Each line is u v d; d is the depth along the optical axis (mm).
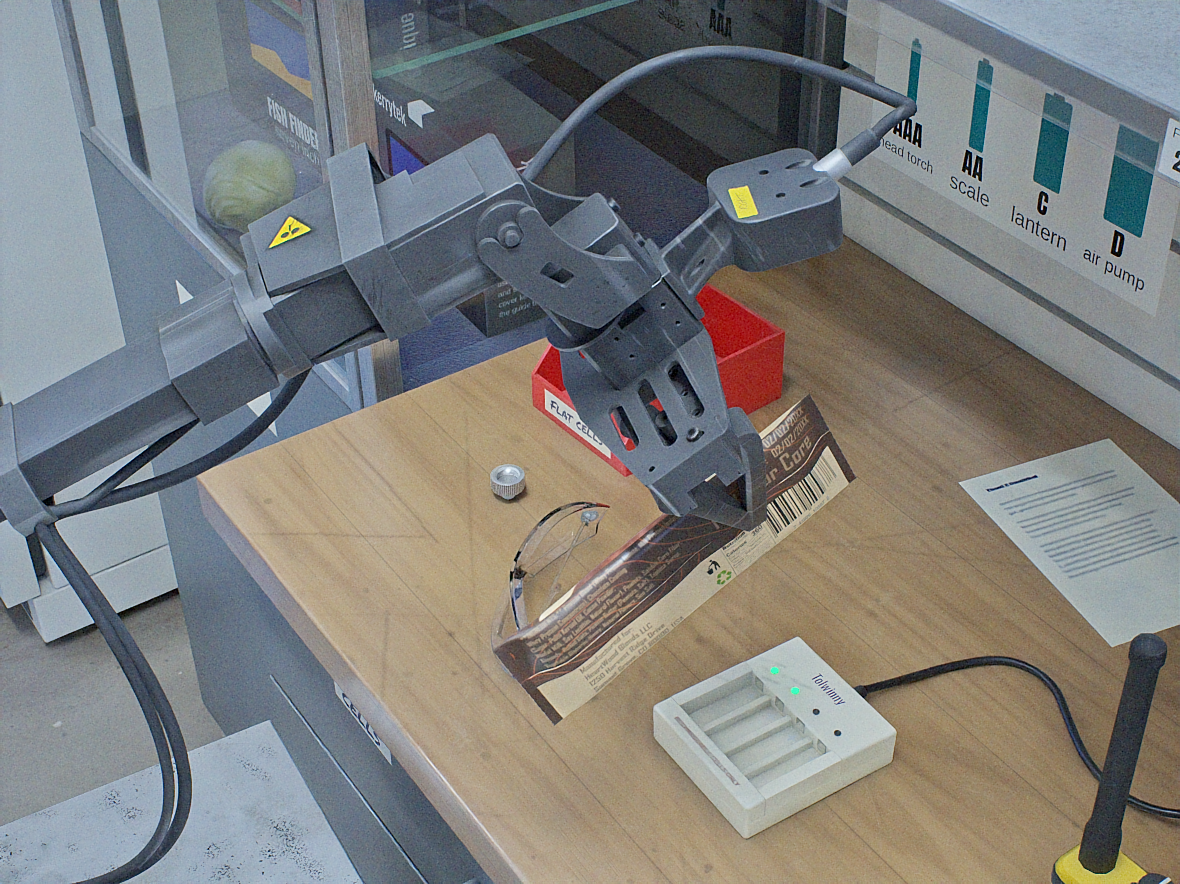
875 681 1086
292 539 1201
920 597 1145
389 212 681
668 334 738
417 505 1227
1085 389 1321
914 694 1076
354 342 694
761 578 1162
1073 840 986
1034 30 890
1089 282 1277
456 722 1065
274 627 1314
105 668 2374
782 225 710
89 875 1112
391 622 1135
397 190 690
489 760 1040
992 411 1302
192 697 2329
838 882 966
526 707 1073
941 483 1236
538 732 1057
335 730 1274
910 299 1422
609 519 1212
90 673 2367
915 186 1401
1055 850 981
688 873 972
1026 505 1216
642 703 1074
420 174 698
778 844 987
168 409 681
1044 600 1140
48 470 681
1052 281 1309
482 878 1105
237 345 671
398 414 1311
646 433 723
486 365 1359
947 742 1045
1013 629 1120
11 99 1954
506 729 1059
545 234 677
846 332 1386
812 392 1324
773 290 1436
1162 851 979
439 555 1185
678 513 717
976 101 1306
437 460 1267
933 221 1398
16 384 2141
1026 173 1289
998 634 1116
